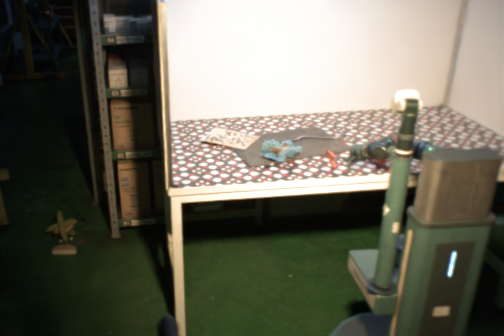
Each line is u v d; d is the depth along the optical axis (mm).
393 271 1702
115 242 3049
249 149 2292
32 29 6706
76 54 7988
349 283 2643
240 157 2212
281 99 2692
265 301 2529
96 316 2457
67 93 5995
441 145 2294
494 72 2403
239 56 2575
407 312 1572
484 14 2446
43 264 2860
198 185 1984
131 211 3061
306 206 3126
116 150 2884
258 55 2583
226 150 2298
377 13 2558
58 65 7325
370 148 1908
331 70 2655
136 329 2370
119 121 2830
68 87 6235
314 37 2575
